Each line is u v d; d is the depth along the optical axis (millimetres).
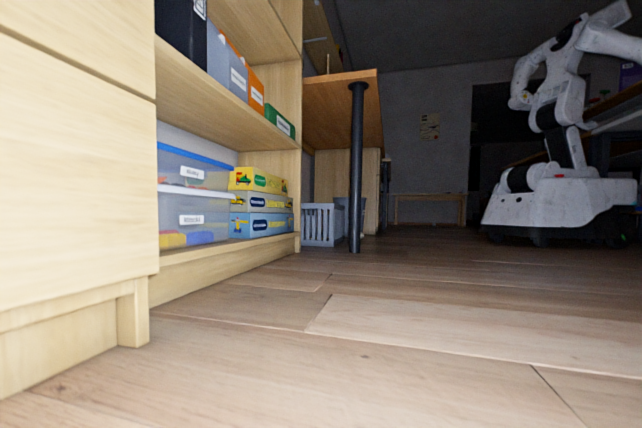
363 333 376
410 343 349
